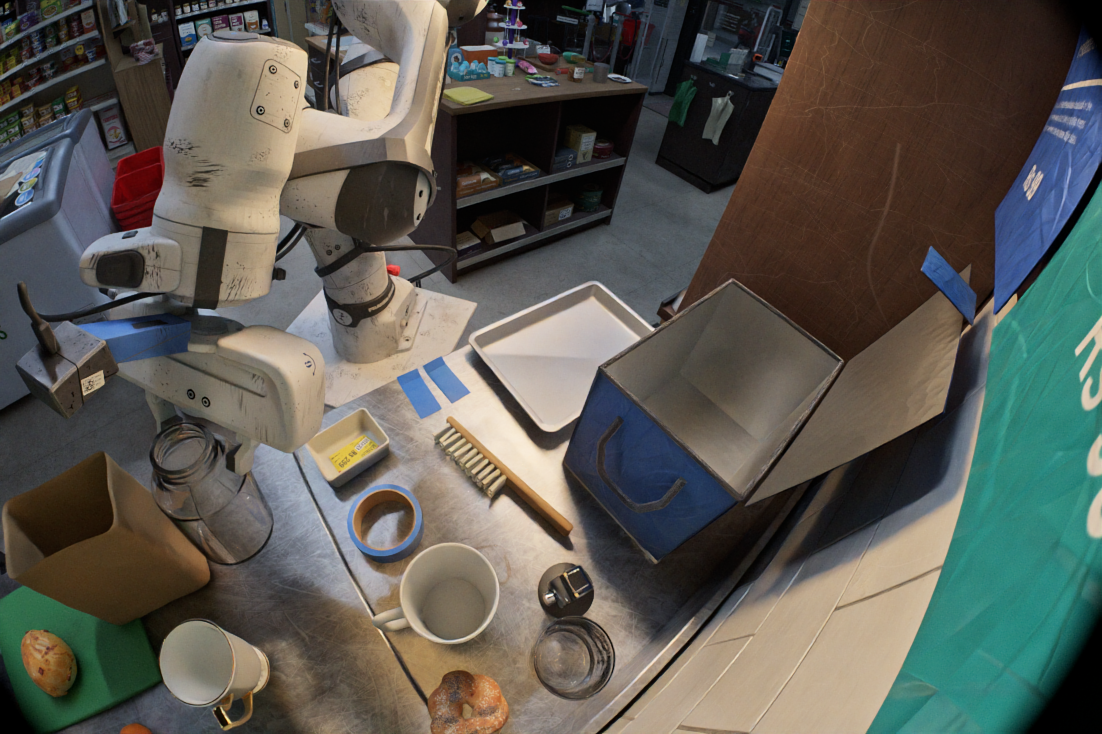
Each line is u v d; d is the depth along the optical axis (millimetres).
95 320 1416
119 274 210
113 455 1304
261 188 248
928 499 220
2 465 1114
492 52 1969
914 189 400
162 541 363
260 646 404
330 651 417
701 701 256
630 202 3019
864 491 347
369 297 692
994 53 262
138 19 2641
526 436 649
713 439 671
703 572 531
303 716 362
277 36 3725
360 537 507
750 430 680
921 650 63
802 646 215
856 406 326
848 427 302
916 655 63
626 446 463
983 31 260
